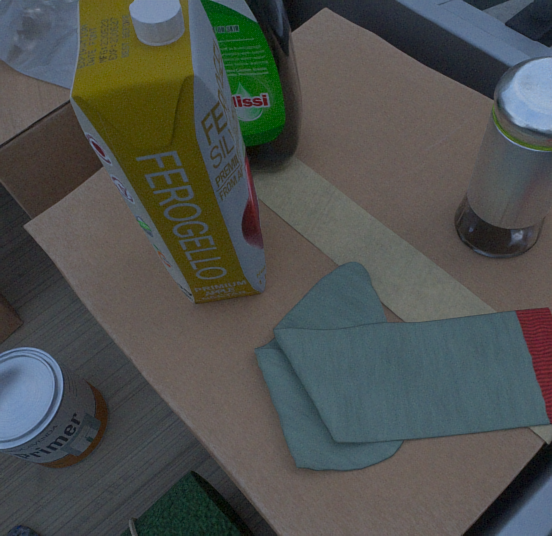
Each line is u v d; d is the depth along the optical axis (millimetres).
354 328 354
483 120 432
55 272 780
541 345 342
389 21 518
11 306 754
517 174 303
